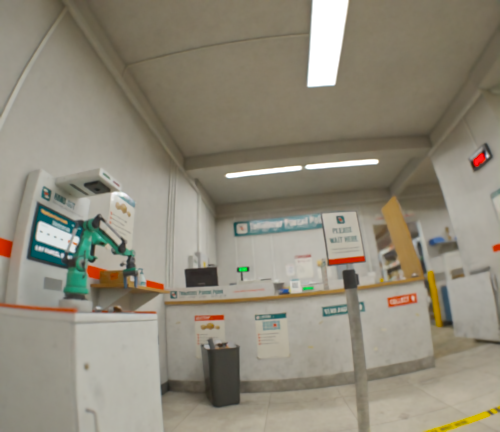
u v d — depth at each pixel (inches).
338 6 65.33
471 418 38.72
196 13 67.16
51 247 43.09
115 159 75.45
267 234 198.21
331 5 65.12
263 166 142.84
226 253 196.59
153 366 44.74
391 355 84.63
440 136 121.52
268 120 119.55
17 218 38.96
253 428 55.98
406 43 77.99
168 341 95.03
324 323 91.81
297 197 205.59
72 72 54.35
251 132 127.39
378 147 133.43
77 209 52.30
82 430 23.50
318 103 109.86
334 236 54.06
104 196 68.70
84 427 23.99
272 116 117.01
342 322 91.15
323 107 112.40
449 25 68.08
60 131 51.45
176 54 80.04
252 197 202.24
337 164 156.72
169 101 101.99
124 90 80.03
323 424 54.31
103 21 63.64
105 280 59.24
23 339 27.46
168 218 113.23
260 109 112.06
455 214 117.17
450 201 120.60
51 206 44.38
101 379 29.88
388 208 115.19
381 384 76.16
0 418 23.53
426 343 84.10
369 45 80.30
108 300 60.24
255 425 57.74
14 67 36.54
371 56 84.95
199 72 89.68
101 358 31.05
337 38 76.63
